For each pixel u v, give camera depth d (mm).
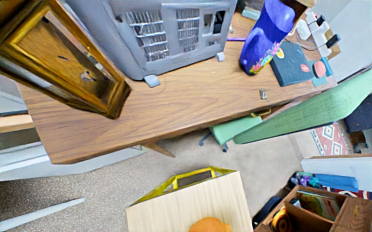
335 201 842
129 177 703
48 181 563
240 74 296
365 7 675
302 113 158
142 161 748
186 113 211
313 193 986
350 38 767
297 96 407
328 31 747
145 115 181
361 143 2527
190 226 265
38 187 547
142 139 174
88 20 104
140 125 175
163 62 184
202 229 246
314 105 142
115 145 157
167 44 166
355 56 777
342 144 2198
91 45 109
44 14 77
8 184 513
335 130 2180
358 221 602
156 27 149
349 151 2282
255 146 1209
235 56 301
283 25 233
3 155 303
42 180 556
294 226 1006
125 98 173
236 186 338
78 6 95
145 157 760
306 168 1451
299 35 518
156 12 128
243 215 330
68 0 93
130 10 113
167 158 817
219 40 233
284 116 187
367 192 941
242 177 1063
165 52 174
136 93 181
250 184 1088
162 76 205
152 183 749
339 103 122
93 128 151
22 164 314
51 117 136
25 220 388
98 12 100
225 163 1013
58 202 564
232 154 1064
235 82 282
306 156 1592
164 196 254
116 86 149
